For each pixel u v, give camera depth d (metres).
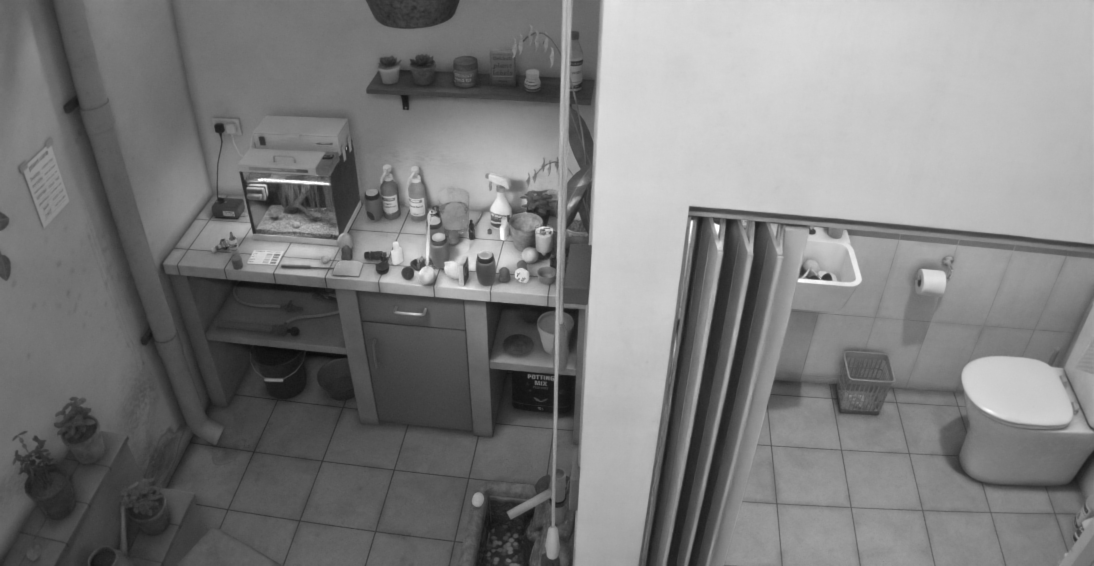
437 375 3.257
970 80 0.925
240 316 3.343
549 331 3.270
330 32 2.930
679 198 1.068
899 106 0.957
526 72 2.838
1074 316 3.358
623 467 1.393
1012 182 1.000
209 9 2.903
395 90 2.866
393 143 3.193
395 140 3.184
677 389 1.376
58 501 2.206
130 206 2.618
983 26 0.883
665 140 1.020
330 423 3.467
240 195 3.407
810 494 3.233
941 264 3.272
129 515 2.472
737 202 1.063
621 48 0.953
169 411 3.163
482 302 3.003
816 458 3.379
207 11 2.909
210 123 3.205
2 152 2.074
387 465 3.304
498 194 3.144
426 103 3.076
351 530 3.050
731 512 1.499
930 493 3.228
